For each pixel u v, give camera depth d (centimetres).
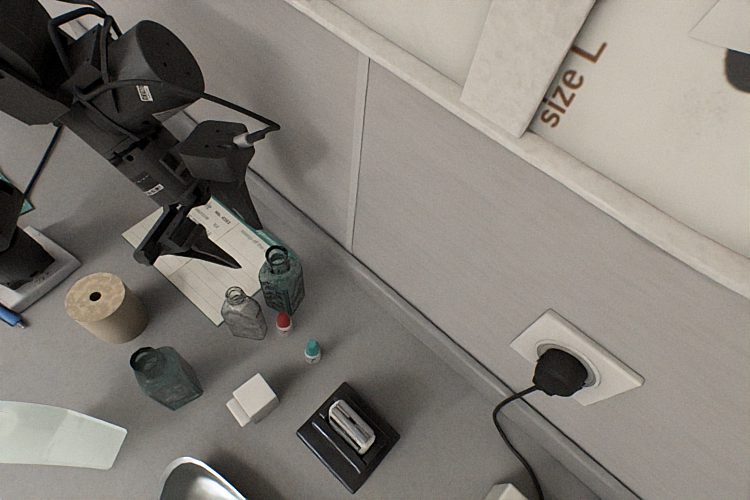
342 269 59.4
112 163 38.4
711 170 15.2
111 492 46.0
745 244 16.0
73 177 65.0
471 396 53.3
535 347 39.3
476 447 50.5
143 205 63.5
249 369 53.0
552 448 49.1
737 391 28.9
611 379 35.0
